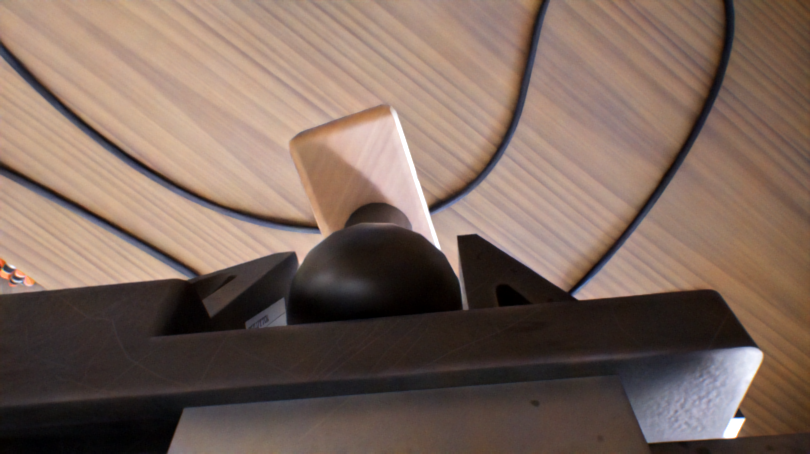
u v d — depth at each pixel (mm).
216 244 217
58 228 210
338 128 120
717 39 235
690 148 235
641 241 238
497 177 229
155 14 209
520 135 228
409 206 126
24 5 203
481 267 93
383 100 221
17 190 207
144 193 213
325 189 124
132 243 211
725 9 234
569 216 233
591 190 234
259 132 216
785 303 248
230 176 216
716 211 241
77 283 212
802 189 245
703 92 236
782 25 238
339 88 219
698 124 234
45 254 210
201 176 215
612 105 232
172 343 51
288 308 83
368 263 77
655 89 234
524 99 225
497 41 225
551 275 234
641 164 235
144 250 211
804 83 242
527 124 228
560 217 233
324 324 50
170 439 54
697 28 234
